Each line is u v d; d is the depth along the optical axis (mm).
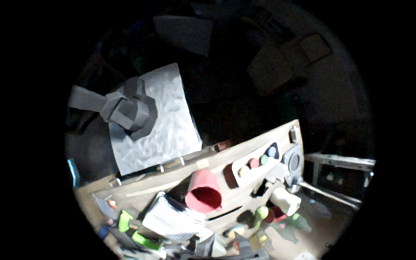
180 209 193
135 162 276
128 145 268
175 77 315
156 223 150
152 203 190
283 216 236
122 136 259
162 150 308
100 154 634
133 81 222
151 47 474
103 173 633
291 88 1022
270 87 921
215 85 1062
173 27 367
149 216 150
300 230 202
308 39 346
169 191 222
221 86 1080
